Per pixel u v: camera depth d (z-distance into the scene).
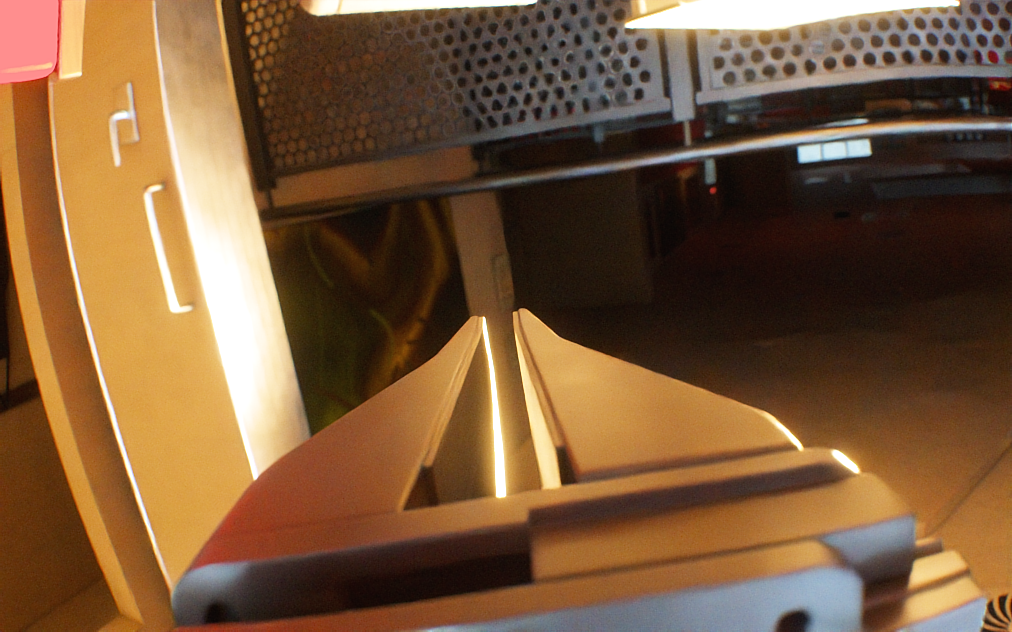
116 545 1.737
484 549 0.056
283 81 2.382
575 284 7.775
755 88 1.583
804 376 4.329
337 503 0.064
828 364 4.468
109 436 1.752
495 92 1.851
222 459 1.466
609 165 1.761
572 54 3.225
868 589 0.051
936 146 21.474
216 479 1.494
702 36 1.601
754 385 4.313
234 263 1.475
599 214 7.438
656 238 9.589
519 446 3.945
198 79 1.393
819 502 0.054
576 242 7.631
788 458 0.059
